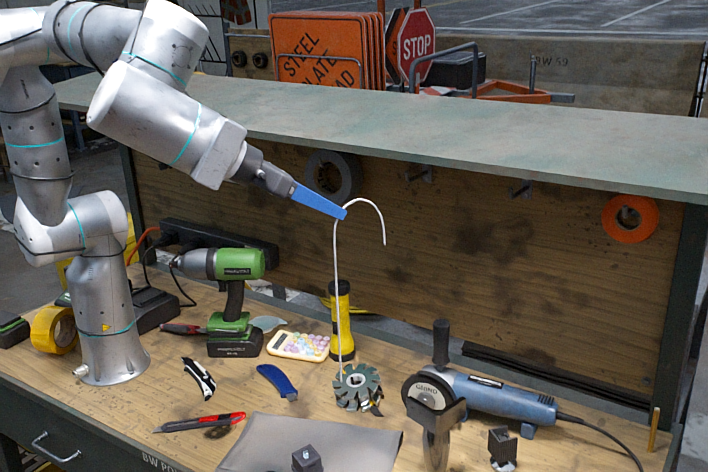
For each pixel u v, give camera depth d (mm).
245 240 1770
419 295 1538
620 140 1064
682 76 6864
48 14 1111
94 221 1376
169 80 952
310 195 1011
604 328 1310
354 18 4024
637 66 7068
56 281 3994
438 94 4647
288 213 1680
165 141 877
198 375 1509
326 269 1675
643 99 7061
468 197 1375
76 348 1647
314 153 1487
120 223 1412
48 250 1326
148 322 1693
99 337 1463
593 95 7328
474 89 4740
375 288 1606
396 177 1458
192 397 1445
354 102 1386
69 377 1533
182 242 1899
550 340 1387
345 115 1311
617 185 928
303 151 1581
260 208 1730
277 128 1274
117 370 1498
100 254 1407
